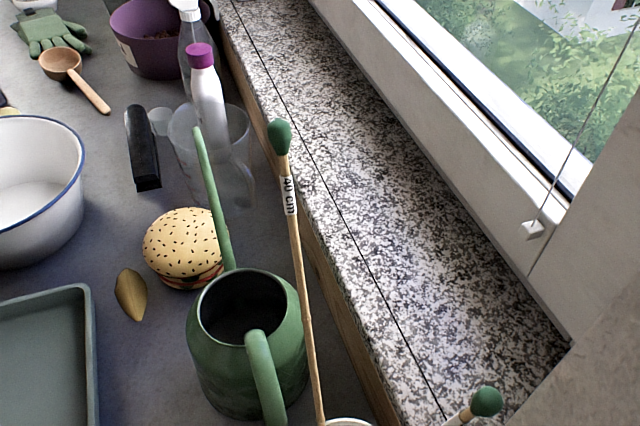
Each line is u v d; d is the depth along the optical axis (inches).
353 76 28.41
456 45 22.18
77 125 34.11
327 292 23.65
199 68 26.88
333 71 28.75
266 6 34.55
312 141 24.26
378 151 23.79
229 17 33.31
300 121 25.37
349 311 20.38
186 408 20.80
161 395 21.16
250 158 31.95
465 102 19.13
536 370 16.18
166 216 24.81
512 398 15.53
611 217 12.63
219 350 17.19
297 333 18.21
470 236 20.14
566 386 9.04
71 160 28.04
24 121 27.89
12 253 24.09
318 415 14.23
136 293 24.24
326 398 21.17
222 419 20.50
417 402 15.40
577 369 8.62
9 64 39.49
